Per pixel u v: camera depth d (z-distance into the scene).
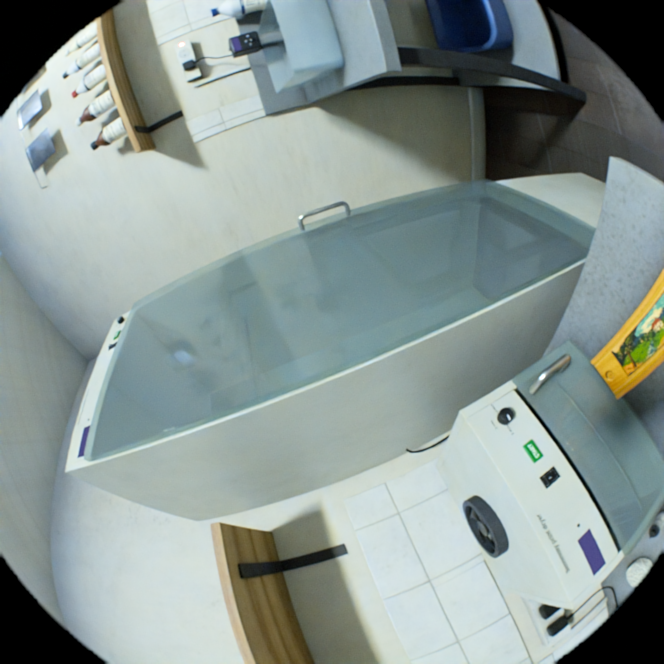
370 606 0.321
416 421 0.412
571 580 0.104
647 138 0.221
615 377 0.190
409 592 0.323
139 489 0.312
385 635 0.271
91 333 1.026
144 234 0.869
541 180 0.550
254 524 0.475
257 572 0.316
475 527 0.287
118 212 0.766
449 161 1.050
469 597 0.283
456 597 0.291
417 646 0.237
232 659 0.243
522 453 0.213
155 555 0.428
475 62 0.326
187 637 0.274
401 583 0.339
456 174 1.106
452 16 0.426
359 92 0.758
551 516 0.160
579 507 0.152
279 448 0.327
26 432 0.556
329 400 0.284
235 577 0.266
